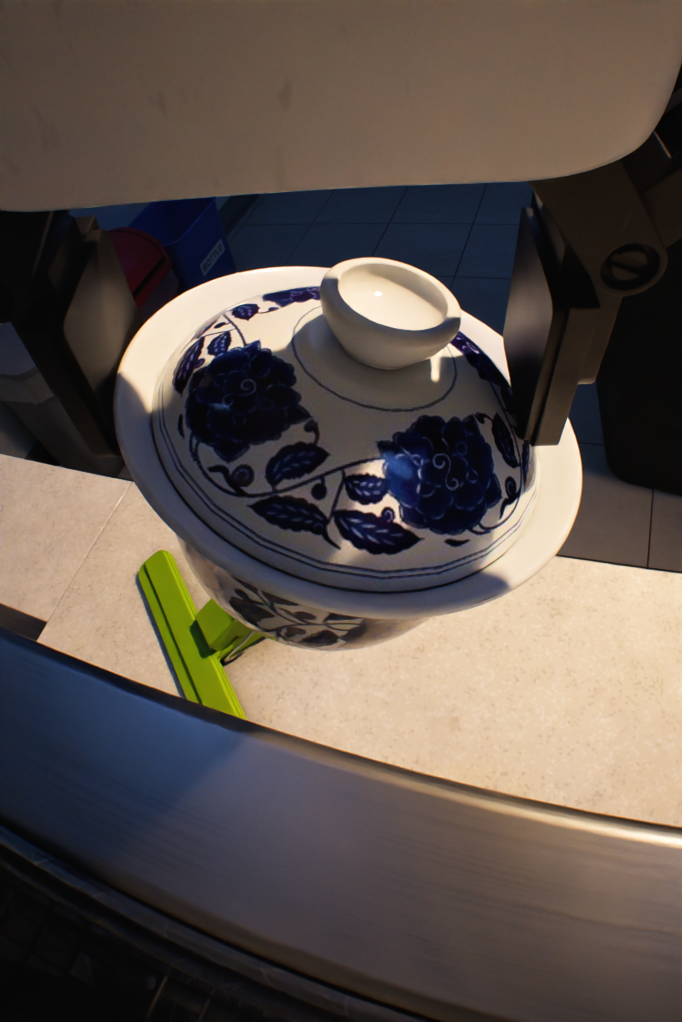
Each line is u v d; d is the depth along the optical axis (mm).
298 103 68
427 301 128
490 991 51
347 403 118
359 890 60
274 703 328
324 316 120
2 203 81
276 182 78
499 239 2120
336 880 62
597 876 56
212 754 74
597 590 330
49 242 109
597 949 51
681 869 54
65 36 61
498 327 1828
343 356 124
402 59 64
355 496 111
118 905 63
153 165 76
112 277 130
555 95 67
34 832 71
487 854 60
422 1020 50
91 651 372
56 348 110
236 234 2531
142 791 72
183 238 1866
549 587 339
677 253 915
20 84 66
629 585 328
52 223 112
